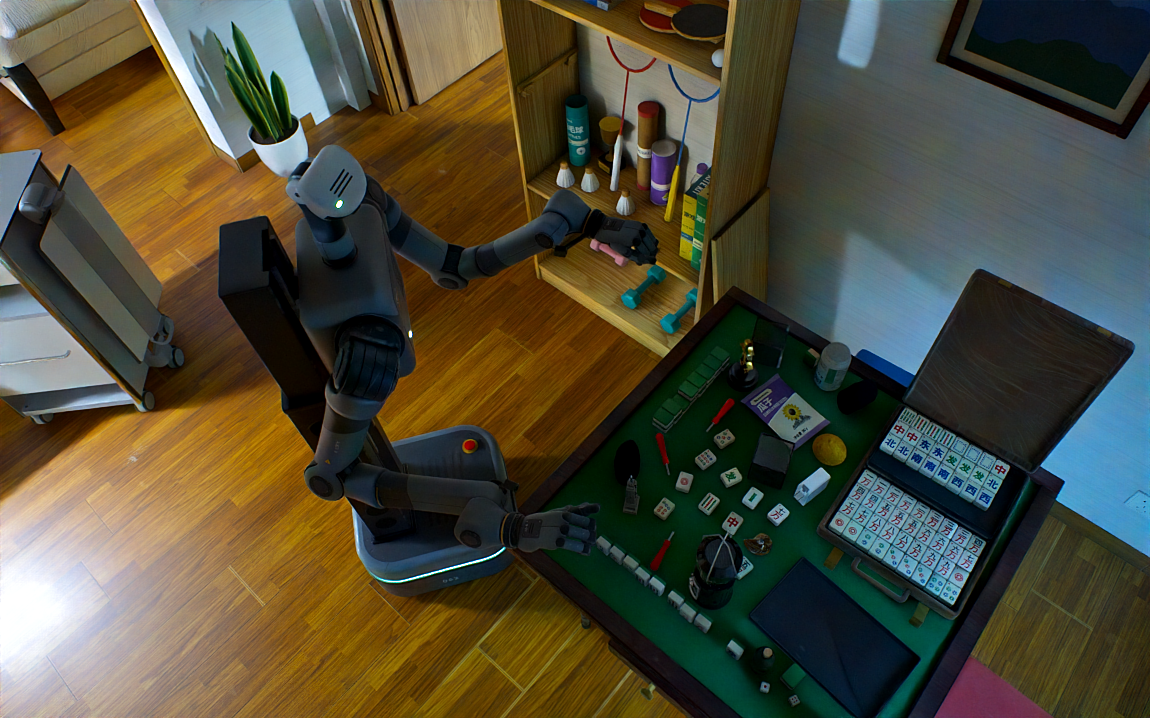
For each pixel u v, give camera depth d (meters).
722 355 1.823
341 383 1.338
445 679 2.189
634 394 1.805
